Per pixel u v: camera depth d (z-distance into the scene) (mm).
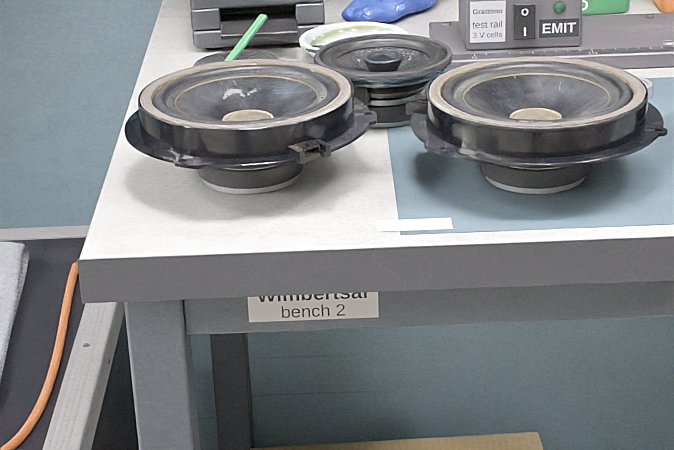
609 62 1317
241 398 1788
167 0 1576
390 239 1017
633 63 1318
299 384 1867
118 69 1705
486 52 1332
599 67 1122
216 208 1076
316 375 1862
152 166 1153
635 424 1896
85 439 1278
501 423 1893
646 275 1019
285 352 1849
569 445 1907
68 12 1678
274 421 1887
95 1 1674
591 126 1017
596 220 1032
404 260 1012
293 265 1013
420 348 1850
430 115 1071
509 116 1093
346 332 1840
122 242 1029
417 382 1868
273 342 1844
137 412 1103
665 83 1282
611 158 1019
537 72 1131
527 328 1841
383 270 1015
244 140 1035
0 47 1693
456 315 1081
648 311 1082
